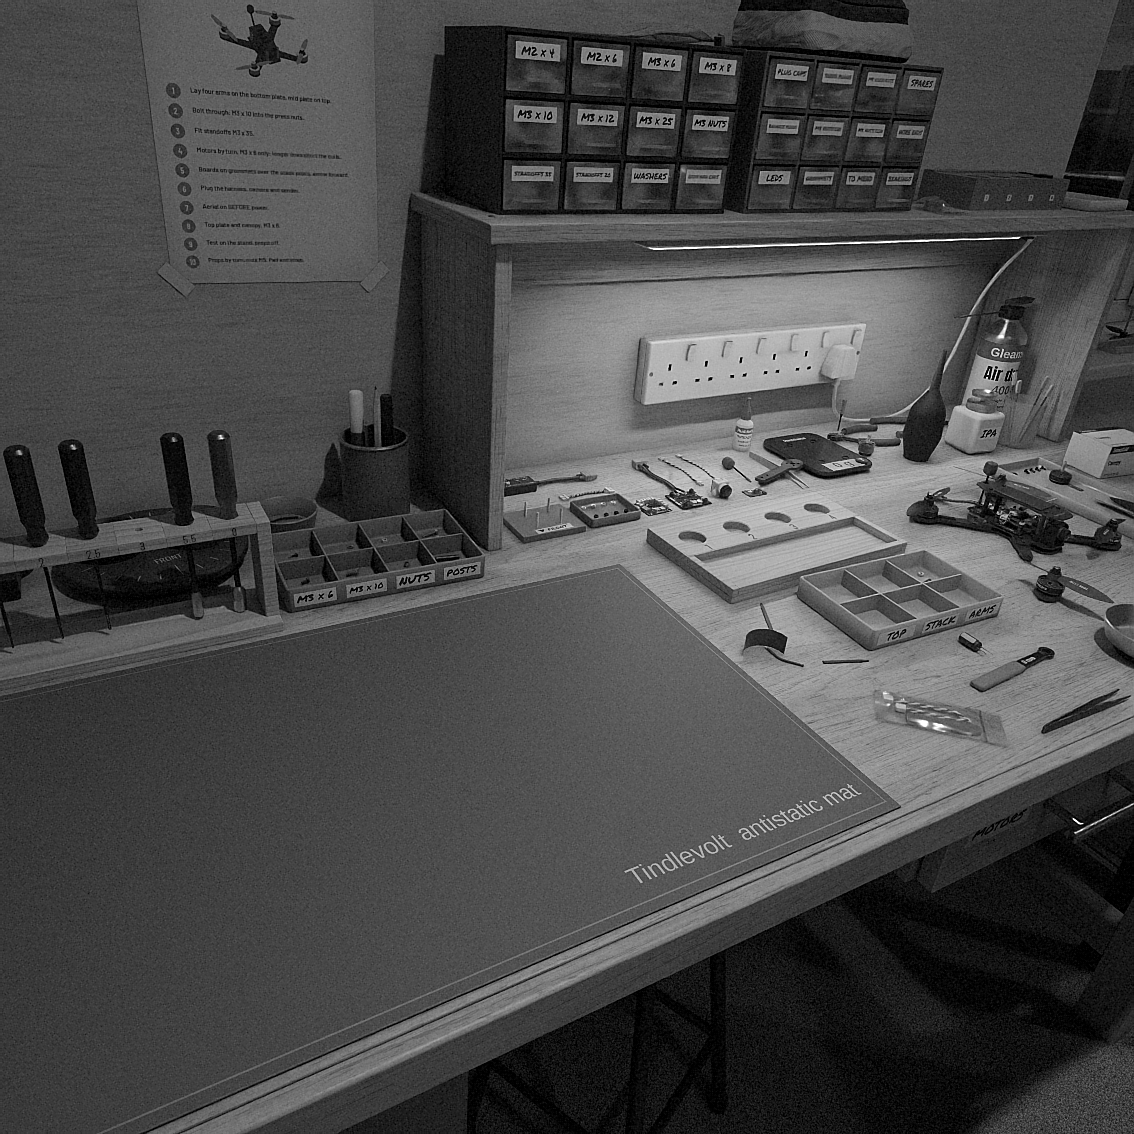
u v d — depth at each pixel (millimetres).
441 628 831
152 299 884
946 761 714
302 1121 456
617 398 1210
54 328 855
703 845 616
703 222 903
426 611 855
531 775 666
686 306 1196
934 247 1346
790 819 643
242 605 815
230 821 607
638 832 623
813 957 1605
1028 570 1018
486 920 550
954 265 1407
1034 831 841
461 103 877
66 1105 441
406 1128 558
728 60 885
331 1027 484
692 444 1303
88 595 845
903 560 983
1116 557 1063
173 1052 467
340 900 556
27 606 823
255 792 633
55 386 878
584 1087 1373
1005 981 1589
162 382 923
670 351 1182
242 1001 494
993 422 1320
